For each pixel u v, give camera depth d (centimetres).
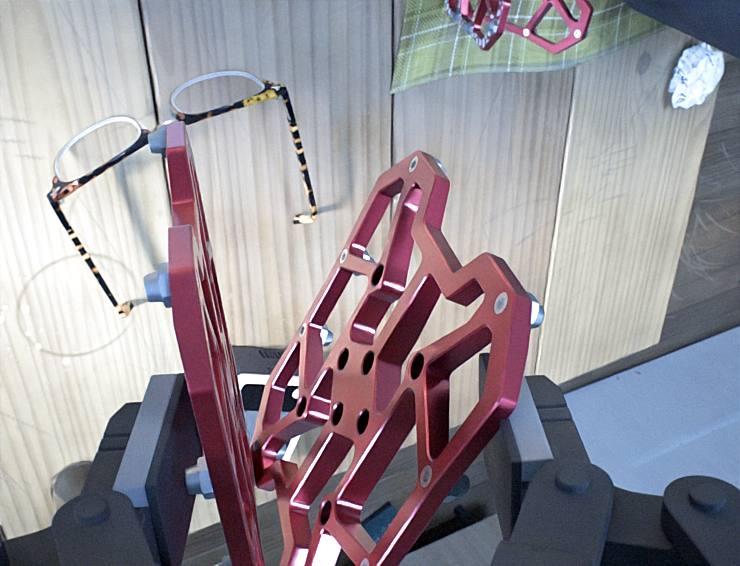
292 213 58.1
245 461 20.3
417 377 18.1
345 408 20.1
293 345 24.4
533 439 14.6
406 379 18.0
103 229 52.2
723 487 13.1
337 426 20.2
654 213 76.1
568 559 11.3
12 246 50.0
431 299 19.1
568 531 12.5
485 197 65.6
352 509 19.1
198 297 14.0
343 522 18.6
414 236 19.9
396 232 20.9
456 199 64.3
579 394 217.9
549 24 59.5
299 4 50.5
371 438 18.5
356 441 19.1
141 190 52.0
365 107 56.3
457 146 61.7
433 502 16.1
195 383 13.6
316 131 55.6
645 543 12.9
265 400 24.9
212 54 49.6
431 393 17.3
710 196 205.4
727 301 233.6
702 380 222.9
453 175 63.0
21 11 43.6
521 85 61.5
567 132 66.3
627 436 206.6
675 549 12.7
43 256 51.3
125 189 51.5
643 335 85.4
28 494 60.1
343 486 18.9
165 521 14.6
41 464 59.2
